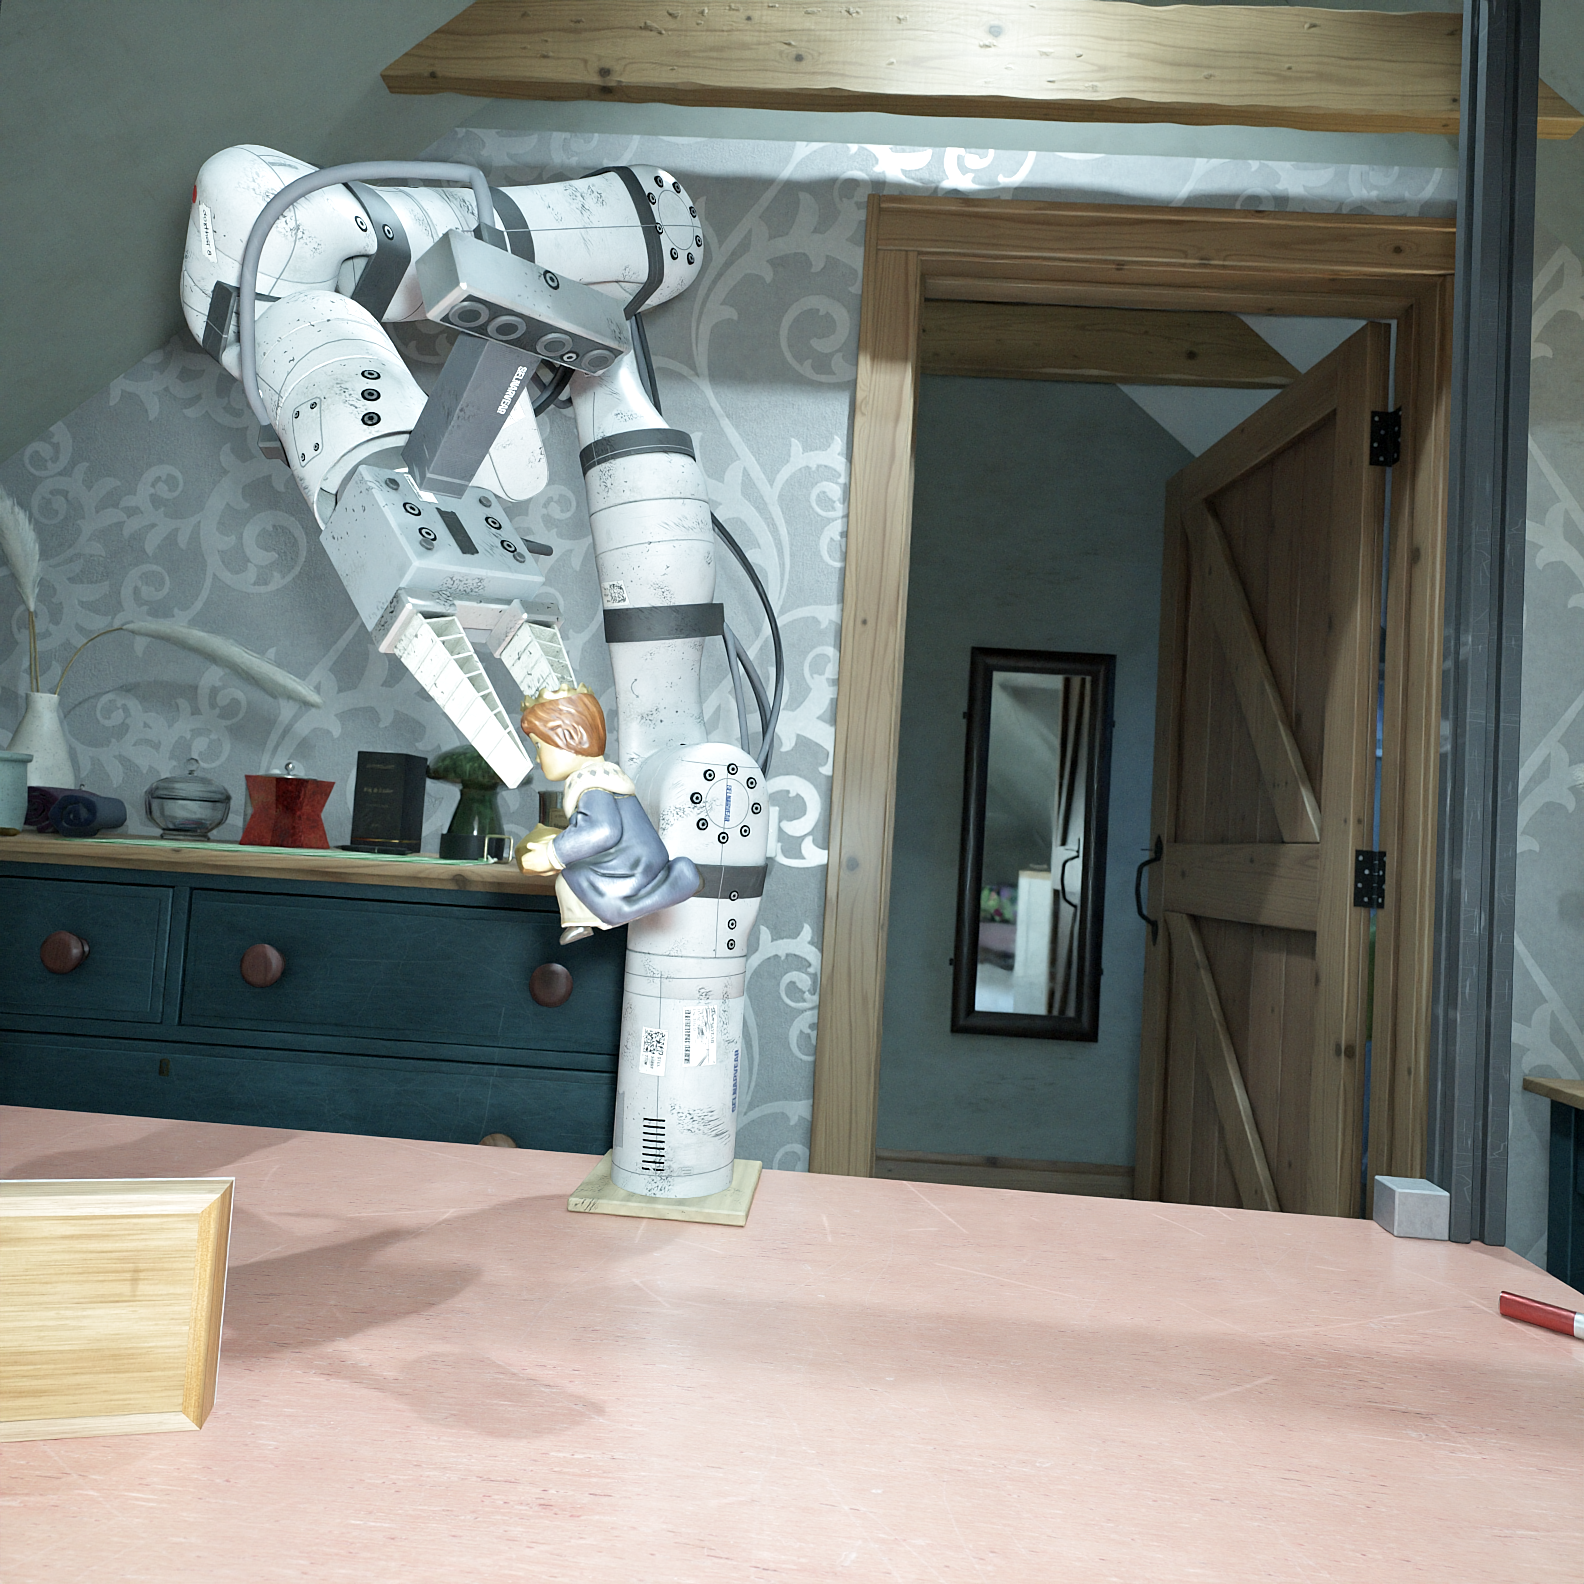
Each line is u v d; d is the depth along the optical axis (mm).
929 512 3180
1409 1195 812
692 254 786
